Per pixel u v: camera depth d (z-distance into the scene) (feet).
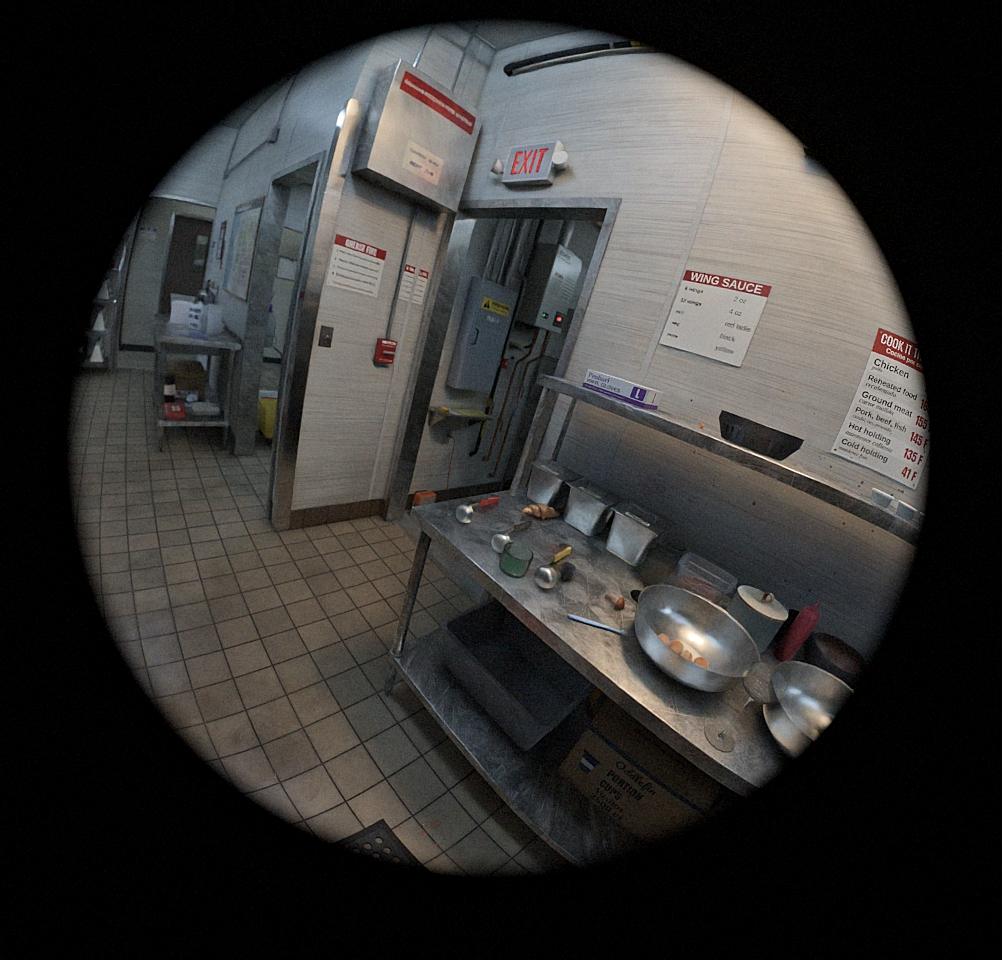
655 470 4.585
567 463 5.433
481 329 8.432
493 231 7.998
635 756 3.094
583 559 3.894
